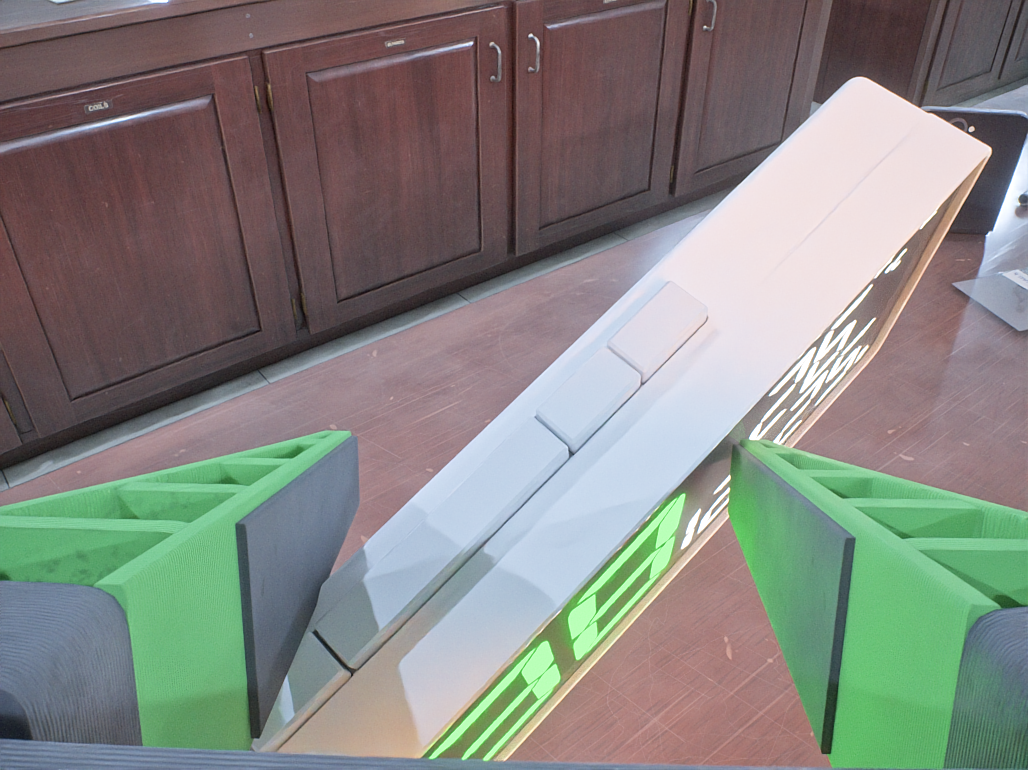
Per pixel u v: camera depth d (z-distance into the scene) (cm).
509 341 70.1
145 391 192.1
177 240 179.7
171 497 8.9
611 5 221.8
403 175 207.3
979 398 64.6
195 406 204.6
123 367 185.8
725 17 250.2
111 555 7.4
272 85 176.4
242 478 10.4
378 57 188.6
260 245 192.6
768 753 42.1
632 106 244.2
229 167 179.5
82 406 184.3
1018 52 374.3
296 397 64.1
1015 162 79.7
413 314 236.9
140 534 7.4
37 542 7.4
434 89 201.0
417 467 58.2
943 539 7.4
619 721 43.4
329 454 11.4
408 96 197.6
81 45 152.2
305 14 174.9
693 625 48.1
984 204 82.5
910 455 59.5
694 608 49.1
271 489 9.1
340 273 209.9
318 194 195.5
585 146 240.3
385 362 67.7
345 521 12.1
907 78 336.7
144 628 6.2
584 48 223.0
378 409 63.1
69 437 193.0
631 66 236.4
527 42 211.0
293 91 179.9
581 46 222.1
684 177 274.2
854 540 7.9
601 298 75.4
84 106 156.1
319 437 12.3
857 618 7.8
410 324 233.0
